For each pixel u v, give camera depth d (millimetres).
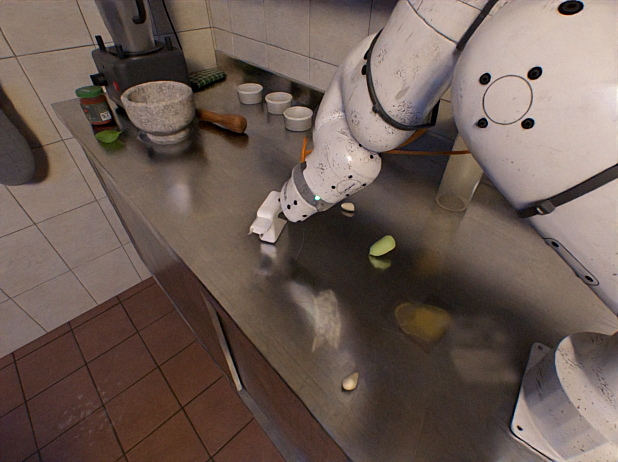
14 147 910
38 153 1023
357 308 451
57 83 968
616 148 120
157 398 1173
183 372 1244
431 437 336
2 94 898
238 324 430
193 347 1320
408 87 269
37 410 1138
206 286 475
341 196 413
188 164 726
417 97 275
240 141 811
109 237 1332
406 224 585
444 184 682
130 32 814
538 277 497
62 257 1240
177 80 913
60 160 1074
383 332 424
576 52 120
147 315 1427
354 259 519
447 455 324
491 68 140
